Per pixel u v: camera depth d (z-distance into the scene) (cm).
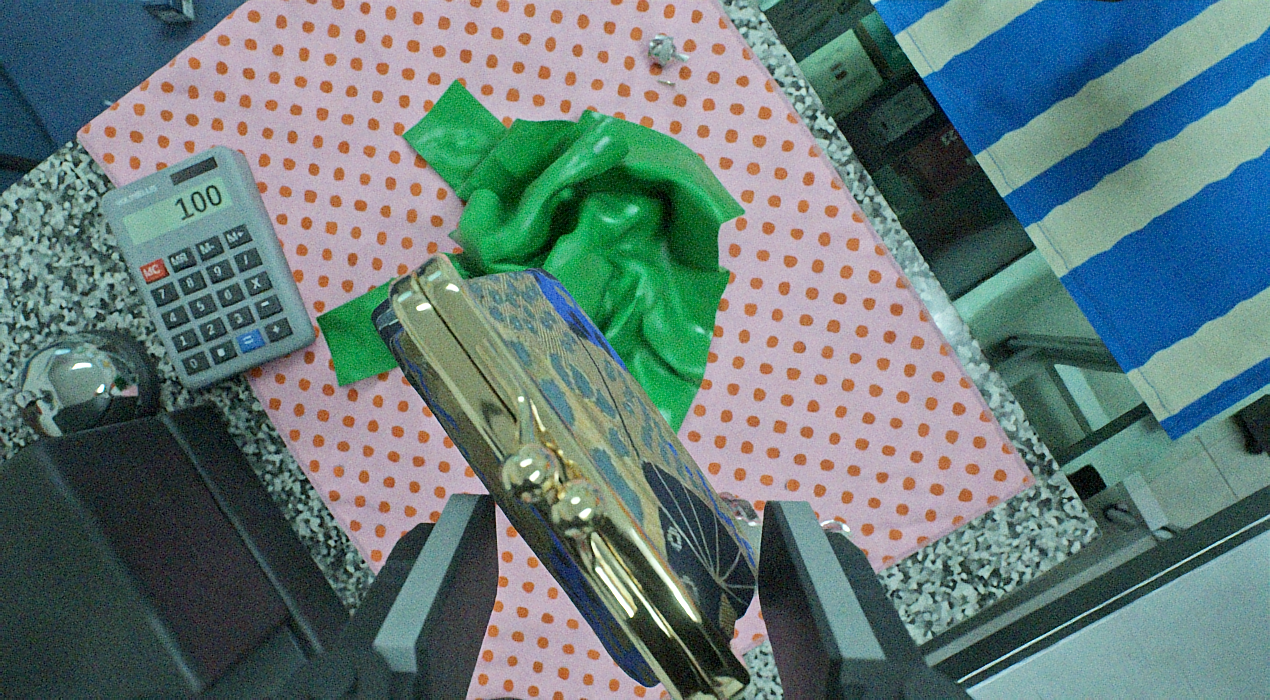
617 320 38.2
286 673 39.9
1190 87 39.5
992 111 40.2
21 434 45.4
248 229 41.7
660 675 8.3
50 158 44.2
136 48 90.4
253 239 41.8
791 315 41.7
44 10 90.8
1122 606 55.1
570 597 11.1
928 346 41.3
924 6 40.1
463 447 10.6
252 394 44.2
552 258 33.7
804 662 8.3
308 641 40.2
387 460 43.8
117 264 44.3
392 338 11.0
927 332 41.2
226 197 41.5
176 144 43.5
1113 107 39.8
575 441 8.5
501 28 41.8
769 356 41.9
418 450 43.6
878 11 40.3
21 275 44.7
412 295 8.4
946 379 41.3
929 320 41.2
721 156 41.4
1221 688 54.7
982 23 40.0
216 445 42.3
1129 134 39.8
